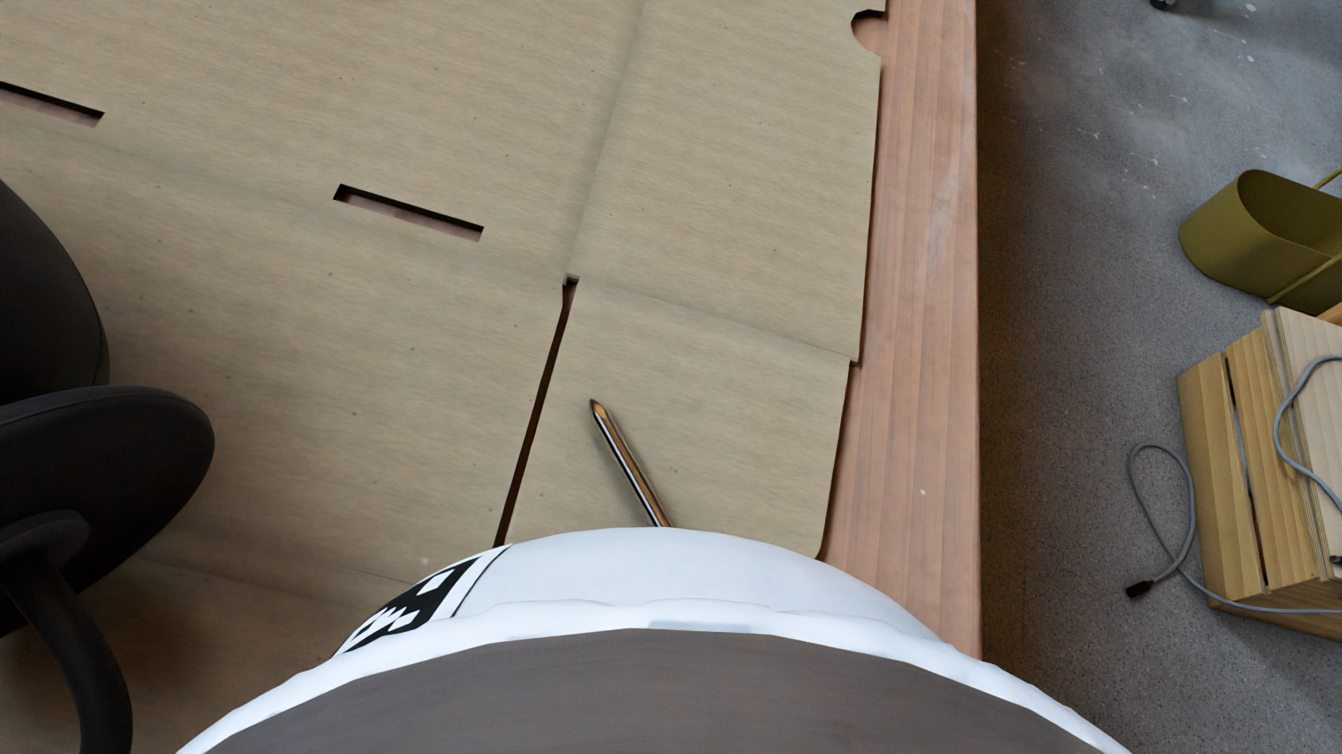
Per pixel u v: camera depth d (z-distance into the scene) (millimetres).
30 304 115
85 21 193
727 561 80
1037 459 1291
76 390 105
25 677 134
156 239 173
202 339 166
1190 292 1551
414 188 195
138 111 186
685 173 217
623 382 185
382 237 187
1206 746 1143
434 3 222
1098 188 1620
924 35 274
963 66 271
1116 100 1764
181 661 141
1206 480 1316
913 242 231
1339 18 2167
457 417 172
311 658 146
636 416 182
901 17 275
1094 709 1127
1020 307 1427
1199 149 1759
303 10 210
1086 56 1809
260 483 157
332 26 210
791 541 178
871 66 255
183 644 142
